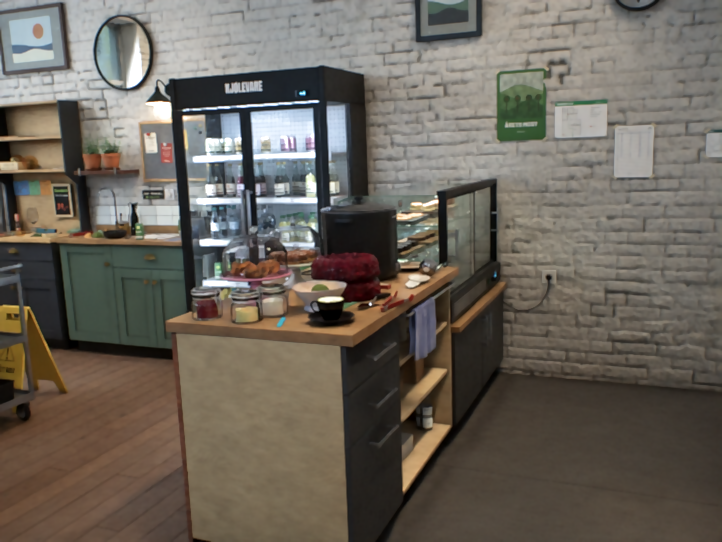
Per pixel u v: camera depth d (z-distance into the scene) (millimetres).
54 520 2964
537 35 4208
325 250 3097
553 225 4367
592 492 3031
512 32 4262
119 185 5617
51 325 5578
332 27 4695
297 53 4825
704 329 4140
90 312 5396
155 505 3057
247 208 4356
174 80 4492
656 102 4023
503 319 4592
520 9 4218
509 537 2707
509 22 4256
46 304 5559
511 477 3192
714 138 3938
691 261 4099
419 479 3204
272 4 4831
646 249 4182
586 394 4203
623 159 4137
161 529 2859
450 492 3074
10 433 3930
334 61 4728
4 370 4303
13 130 5915
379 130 4699
